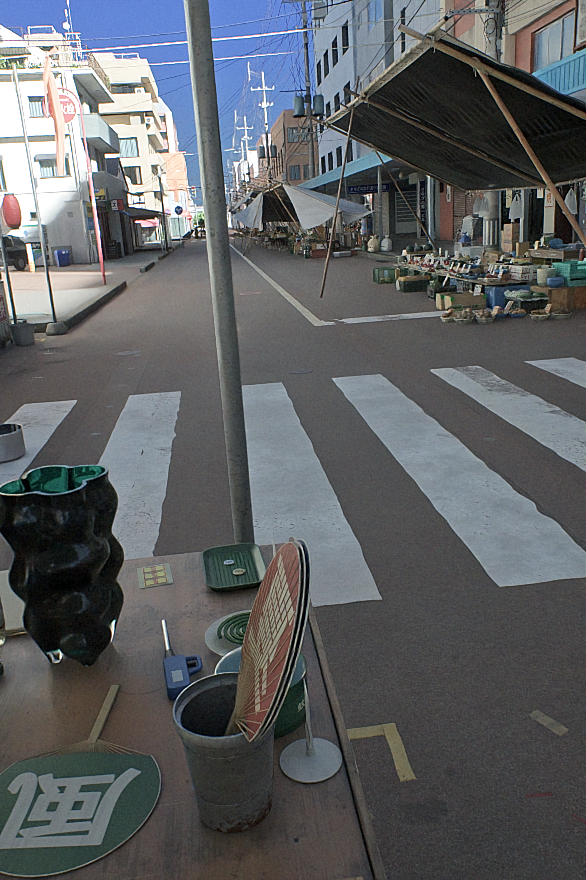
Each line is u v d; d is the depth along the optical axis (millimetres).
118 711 1153
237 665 1117
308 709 973
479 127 10328
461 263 12240
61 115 16746
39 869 877
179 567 1623
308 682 1192
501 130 10050
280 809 942
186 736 868
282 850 882
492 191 14417
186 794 977
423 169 15545
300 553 874
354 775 973
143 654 1302
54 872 872
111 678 1239
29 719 1150
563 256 11496
